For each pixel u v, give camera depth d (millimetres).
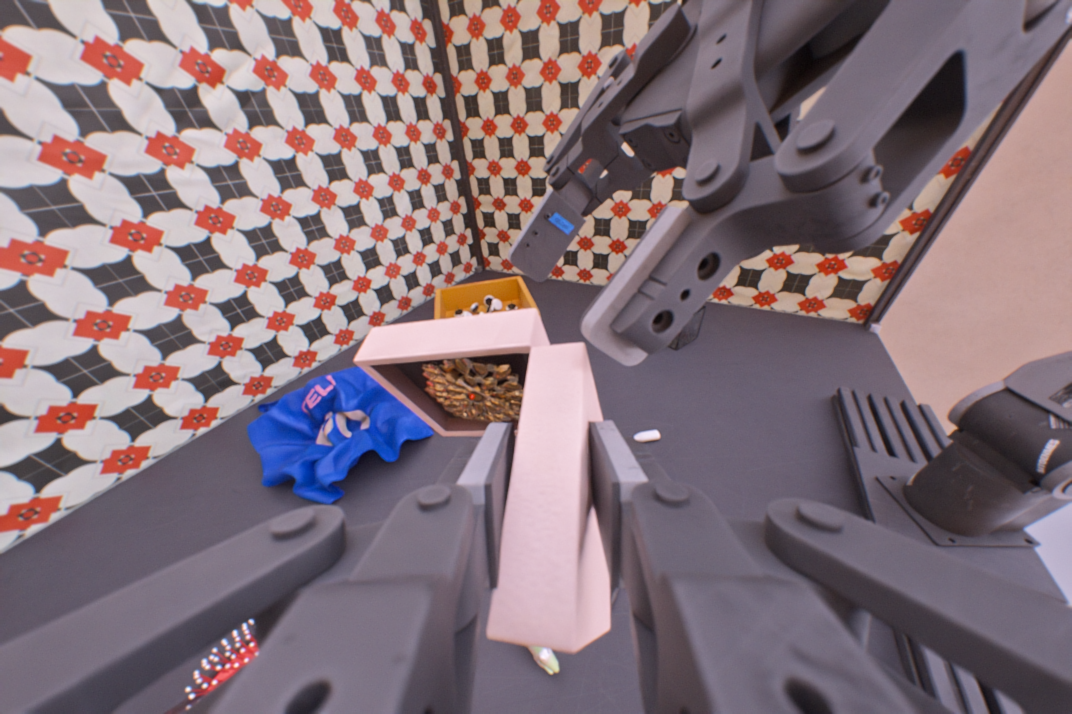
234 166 511
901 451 410
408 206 808
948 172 533
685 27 99
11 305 373
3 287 366
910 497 346
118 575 375
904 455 405
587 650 297
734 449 463
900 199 58
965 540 316
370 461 484
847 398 489
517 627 58
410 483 450
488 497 58
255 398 611
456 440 507
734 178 64
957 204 536
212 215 502
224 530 411
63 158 380
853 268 659
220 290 531
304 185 600
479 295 843
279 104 541
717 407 531
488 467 64
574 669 287
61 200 385
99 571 379
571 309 838
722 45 75
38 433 409
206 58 459
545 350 97
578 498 69
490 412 151
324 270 667
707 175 67
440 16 742
